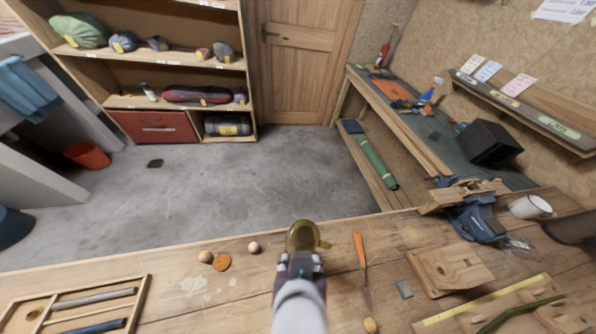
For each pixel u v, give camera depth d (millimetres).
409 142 1115
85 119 1304
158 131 1592
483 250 546
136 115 1432
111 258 379
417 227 562
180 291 361
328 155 2046
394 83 1585
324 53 1736
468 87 1063
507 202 715
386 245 504
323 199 1621
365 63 1836
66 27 1001
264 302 373
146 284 354
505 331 401
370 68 1719
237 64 1345
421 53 1494
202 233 1252
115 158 1544
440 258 416
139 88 1551
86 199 1263
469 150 949
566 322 392
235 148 1870
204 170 1616
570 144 724
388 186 1596
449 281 399
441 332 379
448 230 574
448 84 1299
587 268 566
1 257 991
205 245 426
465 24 1165
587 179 765
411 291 429
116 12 1174
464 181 571
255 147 1932
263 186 1607
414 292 434
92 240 1116
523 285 480
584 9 739
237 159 1772
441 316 399
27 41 985
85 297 321
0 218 973
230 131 1829
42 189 1061
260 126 2195
